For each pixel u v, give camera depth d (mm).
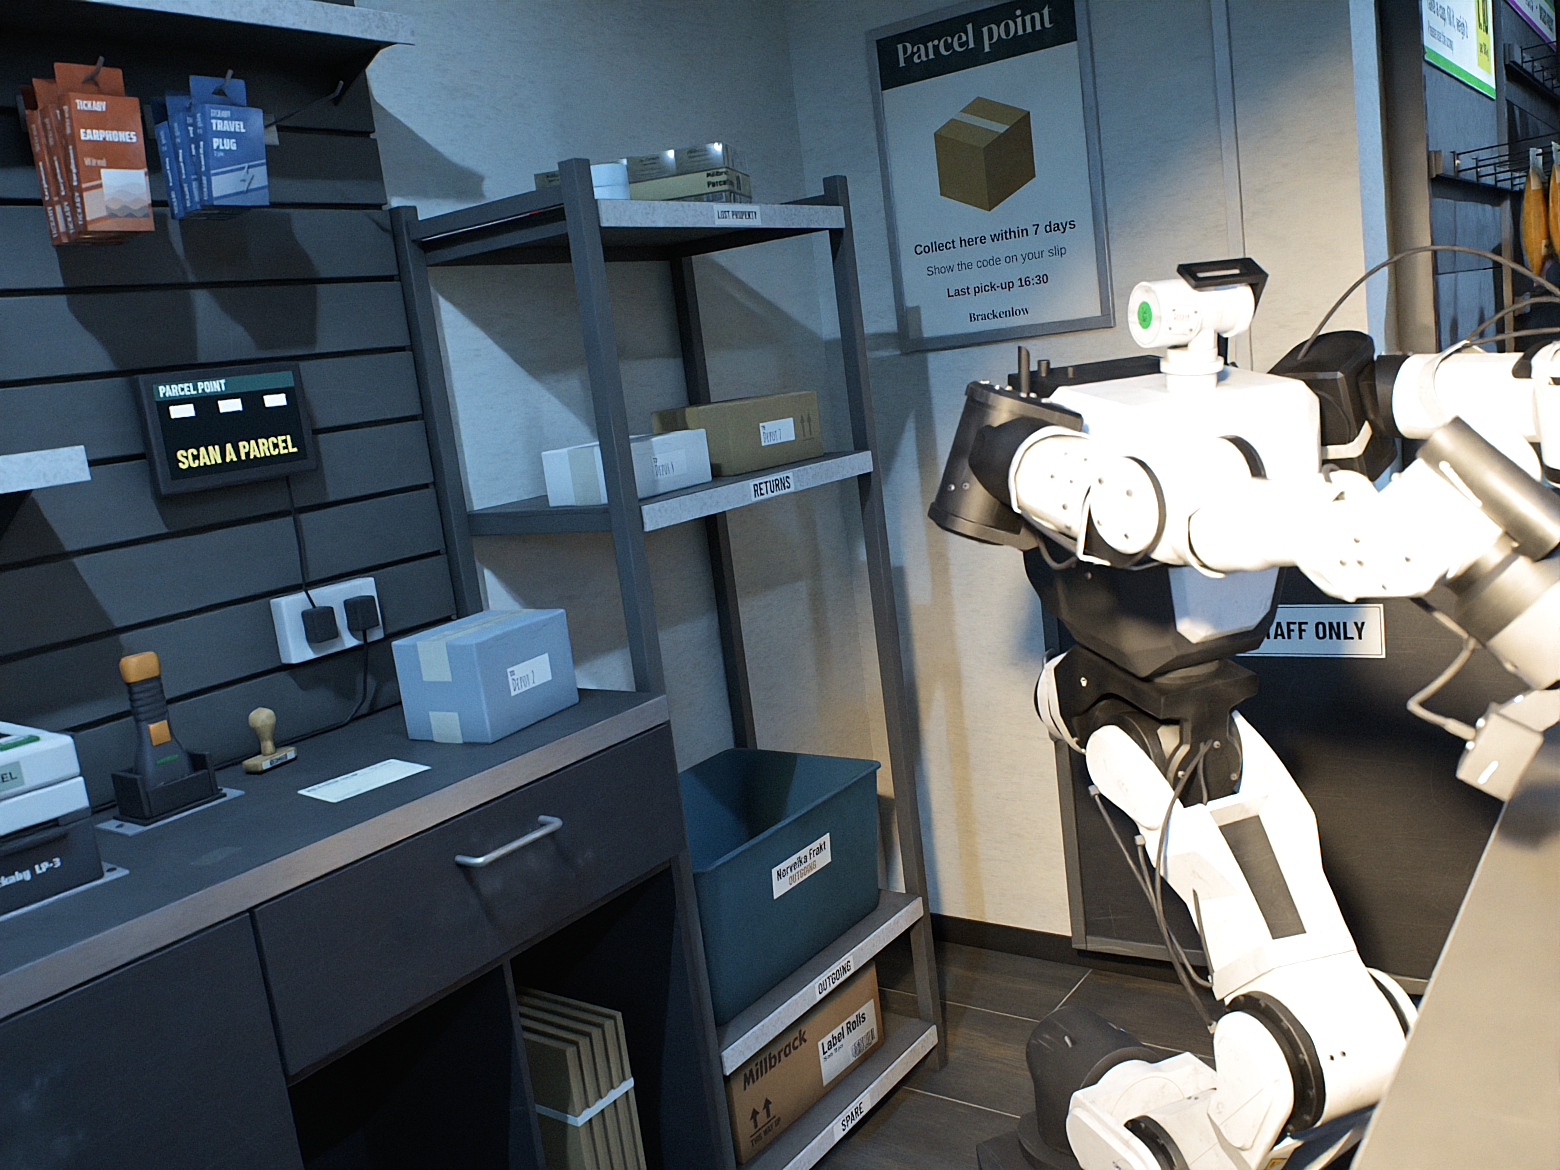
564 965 1965
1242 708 2287
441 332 1964
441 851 1445
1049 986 2659
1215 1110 1398
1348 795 2222
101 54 1530
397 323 1873
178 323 1609
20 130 1457
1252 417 1319
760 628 2599
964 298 2553
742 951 1982
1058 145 2379
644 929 1844
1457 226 2582
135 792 1437
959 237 2532
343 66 1760
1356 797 2216
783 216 1998
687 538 2421
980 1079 2358
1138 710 1504
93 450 1526
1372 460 1438
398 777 1506
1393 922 2227
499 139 2054
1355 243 2136
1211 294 1320
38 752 1229
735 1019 1976
